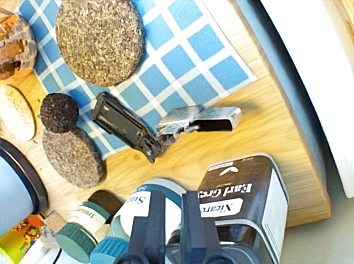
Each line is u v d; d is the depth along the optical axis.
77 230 0.327
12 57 0.279
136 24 0.238
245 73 0.234
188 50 0.245
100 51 0.266
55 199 0.483
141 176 0.351
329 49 0.213
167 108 0.283
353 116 0.230
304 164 0.254
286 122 0.242
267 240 0.199
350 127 0.236
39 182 0.463
